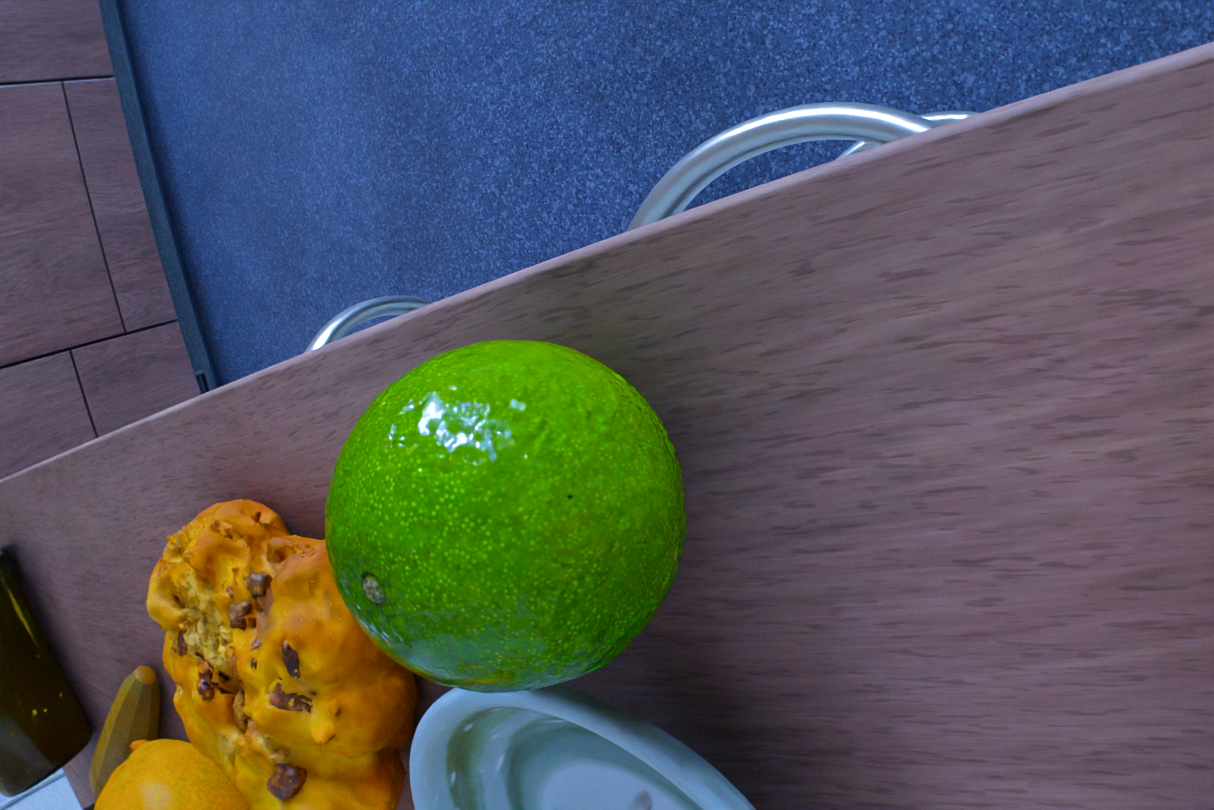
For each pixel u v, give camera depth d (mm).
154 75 1829
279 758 181
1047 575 106
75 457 309
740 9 999
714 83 1047
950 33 866
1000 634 112
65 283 1612
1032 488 105
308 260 1626
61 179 1628
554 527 99
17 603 407
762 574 133
